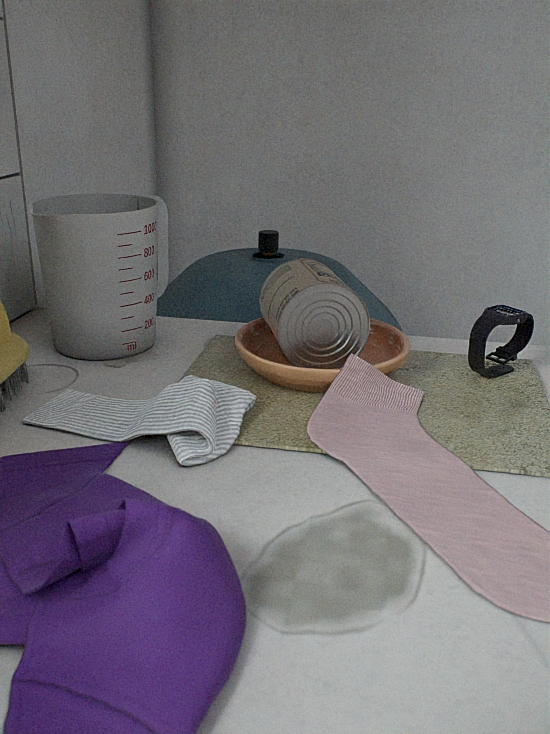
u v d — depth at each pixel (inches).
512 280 46.02
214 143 46.39
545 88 41.74
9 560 15.35
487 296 46.68
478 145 43.51
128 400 23.52
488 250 45.62
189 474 19.71
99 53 37.90
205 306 35.77
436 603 15.07
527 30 40.86
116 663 13.01
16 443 21.18
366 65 43.07
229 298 35.50
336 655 13.68
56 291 26.38
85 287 25.90
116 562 14.85
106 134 39.60
